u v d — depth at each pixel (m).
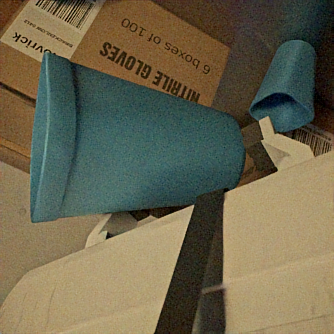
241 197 0.123
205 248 0.109
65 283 0.151
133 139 0.134
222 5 0.419
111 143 0.129
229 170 0.163
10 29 0.373
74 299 0.140
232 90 0.545
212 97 0.436
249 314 0.097
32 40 0.377
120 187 0.142
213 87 0.440
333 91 0.475
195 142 0.150
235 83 0.529
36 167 0.176
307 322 0.085
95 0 0.420
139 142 0.135
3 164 0.771
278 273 0.100
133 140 0.134
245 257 0.107
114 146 0.130
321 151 0.474
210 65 0.449
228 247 0.113
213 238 0.119
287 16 0.401
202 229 0.118
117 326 0.122
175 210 0.851
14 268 0.714
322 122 0.492
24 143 0.438
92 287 0.139
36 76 0.367
